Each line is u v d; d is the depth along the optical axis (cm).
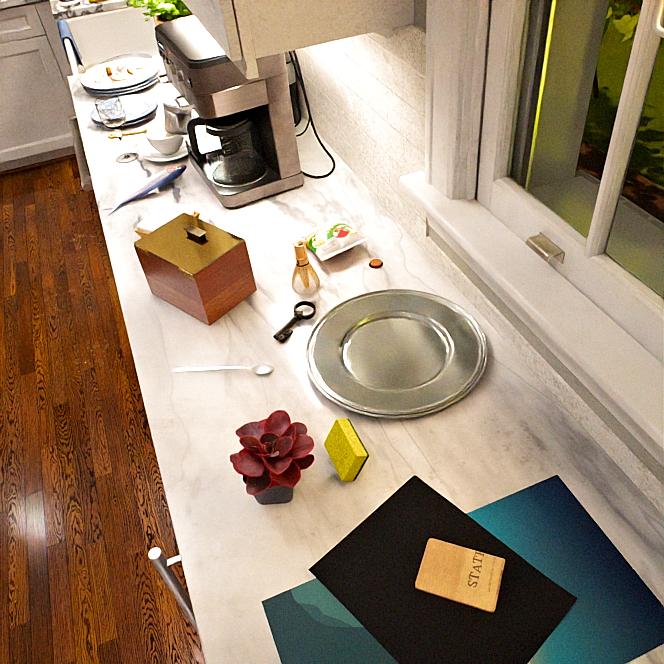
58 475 212.3
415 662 75.8
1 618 177.6
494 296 114.6
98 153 183.0
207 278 117.5
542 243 97.4
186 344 120.6
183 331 123.4
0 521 200.9
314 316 123.7
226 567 86.9
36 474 213.3
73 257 306.7
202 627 81.1
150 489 205.5
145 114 193.2
